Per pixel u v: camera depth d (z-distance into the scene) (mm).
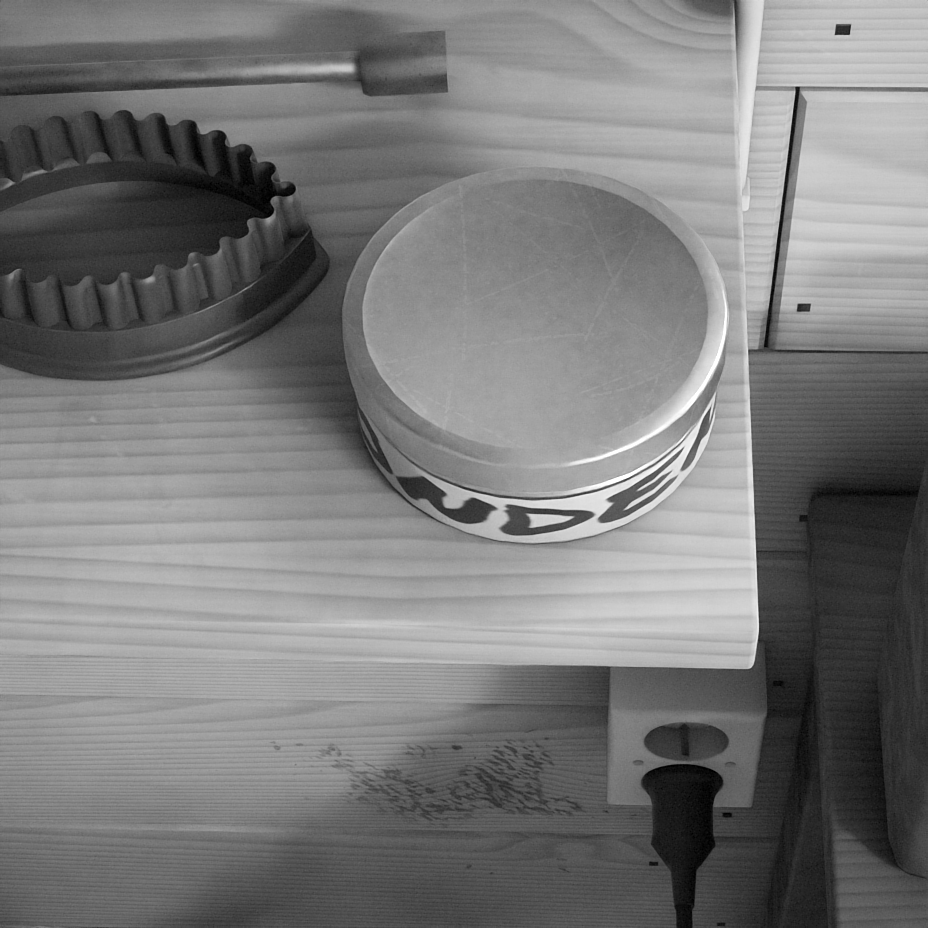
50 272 665
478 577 600
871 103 768
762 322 869
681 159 683
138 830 1260
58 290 623
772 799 1199
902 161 791
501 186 626
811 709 1056
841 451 936
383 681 1110
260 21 722
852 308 859
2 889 1333
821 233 824
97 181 681
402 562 604
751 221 820
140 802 1231
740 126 764
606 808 1216
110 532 612
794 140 788
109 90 689
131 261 666
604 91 700
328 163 687
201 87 690
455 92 702
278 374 641
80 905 1348
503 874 1289
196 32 720
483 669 1097
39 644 608
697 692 1047
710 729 1082
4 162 657
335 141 692
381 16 722
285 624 595
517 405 584
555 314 600
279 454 625
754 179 802
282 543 608
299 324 651
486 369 591
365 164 686
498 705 1130
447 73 693
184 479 621
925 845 816
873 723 886
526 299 604
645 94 699
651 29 715
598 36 714
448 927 1354
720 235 666
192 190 682
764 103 770
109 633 601
